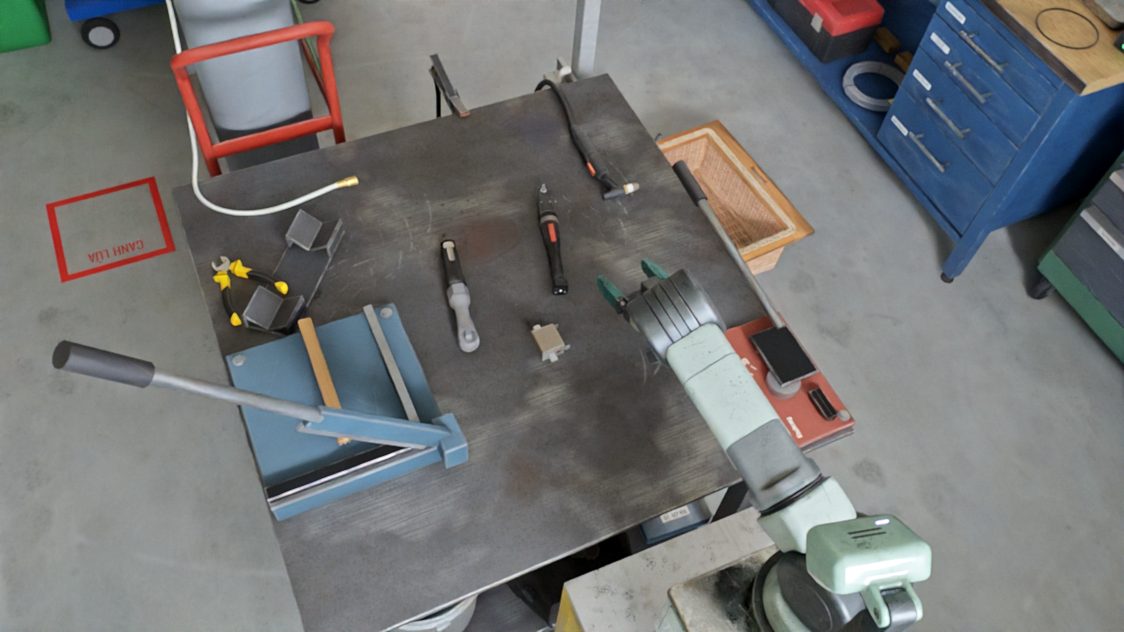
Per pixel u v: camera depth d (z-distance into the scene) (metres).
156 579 2.266
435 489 1.541
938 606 2.359
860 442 2.611
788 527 1.062
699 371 1.132
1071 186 2.877
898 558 0.785
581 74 2.192
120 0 3.159
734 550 1.499
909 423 2.657
